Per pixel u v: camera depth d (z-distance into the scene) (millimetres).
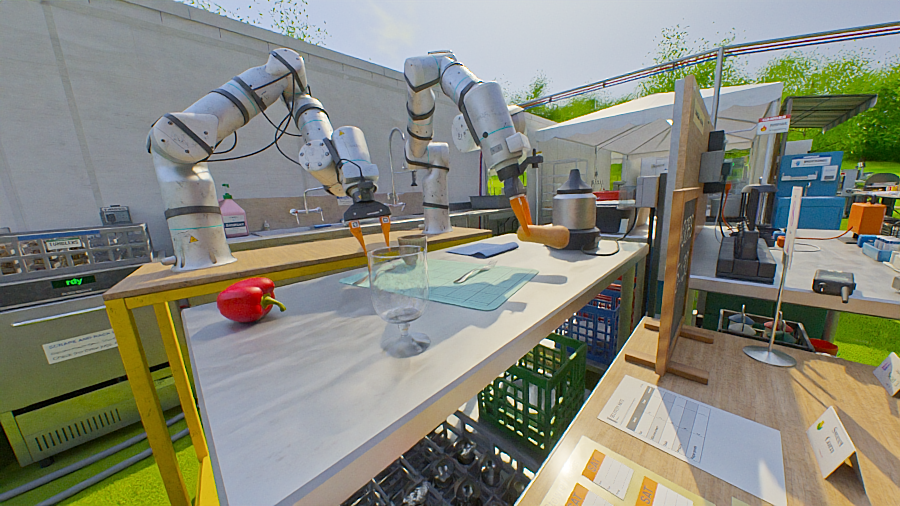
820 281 603
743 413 453
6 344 1101
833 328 1345
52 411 1217
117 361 1326
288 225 2385
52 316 1149
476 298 568
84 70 1616
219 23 2025
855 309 589
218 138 813
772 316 1574
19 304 1132
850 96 3064
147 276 772
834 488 333
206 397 313
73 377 1234
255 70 868
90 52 1626
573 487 354
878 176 6329
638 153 9079
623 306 1070
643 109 3936
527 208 769
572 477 366
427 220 1378
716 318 1744
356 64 2770
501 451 990
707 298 1759
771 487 338
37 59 1500
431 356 374
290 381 335
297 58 922
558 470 377
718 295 1719
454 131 806
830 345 1338
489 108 678
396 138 3174
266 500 200
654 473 365
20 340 1125
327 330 463
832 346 1331
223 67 2062
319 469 223
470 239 1298
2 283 1109
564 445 414
